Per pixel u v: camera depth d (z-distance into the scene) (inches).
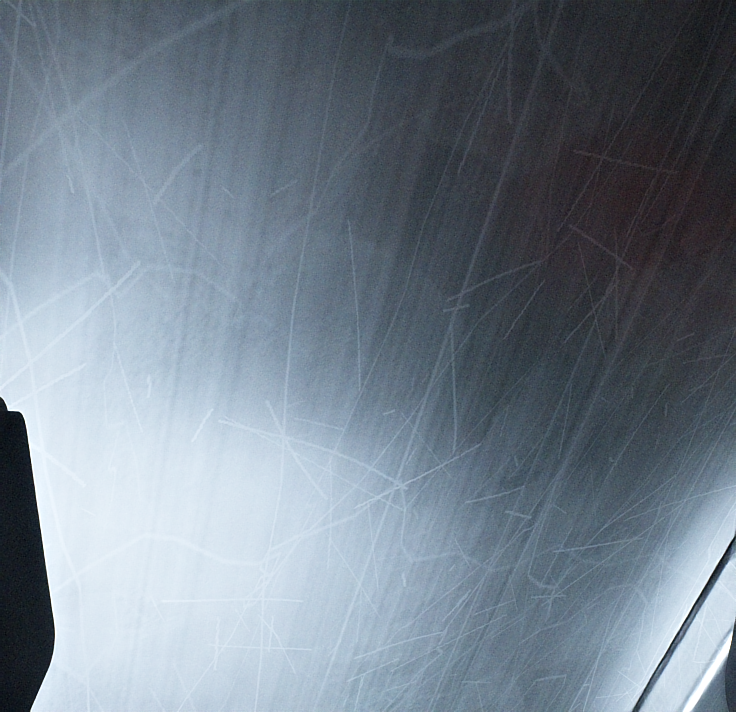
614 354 7.93
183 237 5.42
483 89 5.78
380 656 8.97
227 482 6.71
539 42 5.77
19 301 5.18
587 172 6.58
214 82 4.97
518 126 6.07
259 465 6.76
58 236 5.07
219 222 5.47
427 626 9.05
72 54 4.56
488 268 6.68
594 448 8.60
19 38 4.41
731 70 6.65
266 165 5.40
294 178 5.53
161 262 5.45
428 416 7.29
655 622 11.36
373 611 8.48
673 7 6.09
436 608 8.93
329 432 6.89
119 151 4.95
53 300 5.27
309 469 7.02
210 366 6.04
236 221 5.52
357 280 6.19
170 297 5.61
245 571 7.36
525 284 6.94
